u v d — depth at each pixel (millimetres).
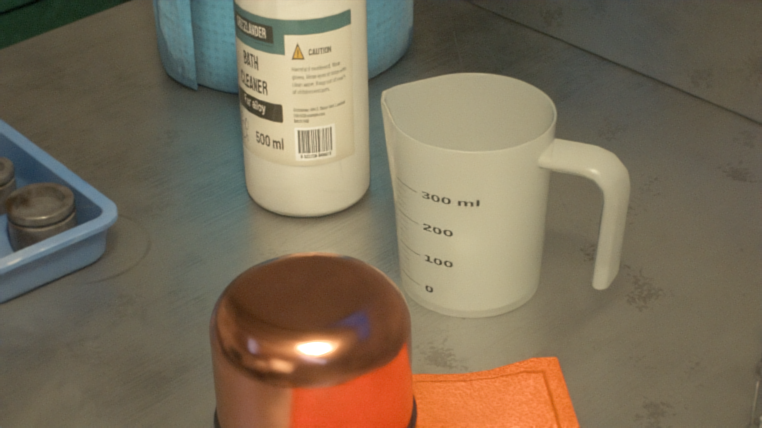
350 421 612
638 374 778
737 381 771
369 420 617
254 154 893
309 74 852
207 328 816
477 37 1096
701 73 1006
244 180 940
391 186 931
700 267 855
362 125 892
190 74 1028
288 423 609
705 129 983
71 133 991
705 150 961
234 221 902
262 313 612
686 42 1005
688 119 994
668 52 1020
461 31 1104
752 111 987
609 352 793
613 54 1056
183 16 1006
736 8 965
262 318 609
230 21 1000
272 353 600
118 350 801
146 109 1016
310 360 597
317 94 859
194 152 969
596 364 785
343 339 601
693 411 753
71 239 836
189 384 777
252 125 883
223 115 1008
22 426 751
